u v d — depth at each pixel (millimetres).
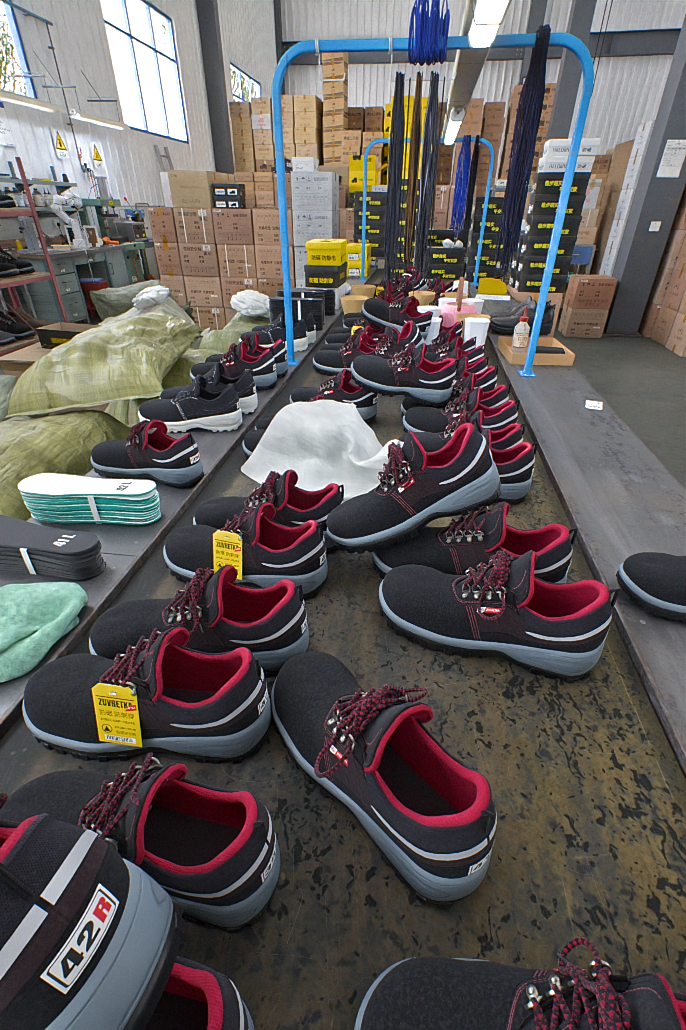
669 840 507
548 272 1702
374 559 836
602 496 1102
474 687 661
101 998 235
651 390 4115
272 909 453
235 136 10771
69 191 6431
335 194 4926
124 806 413
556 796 542
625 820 522
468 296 3511
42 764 567
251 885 409
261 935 438
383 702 477
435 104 1502
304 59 14133
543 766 570
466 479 755
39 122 5888
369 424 1451
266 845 414
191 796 476
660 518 1027
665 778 561
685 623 769
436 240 4479
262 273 5220
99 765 566
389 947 432
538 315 1777
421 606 698
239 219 4982
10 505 1407
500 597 641
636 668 698
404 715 451
